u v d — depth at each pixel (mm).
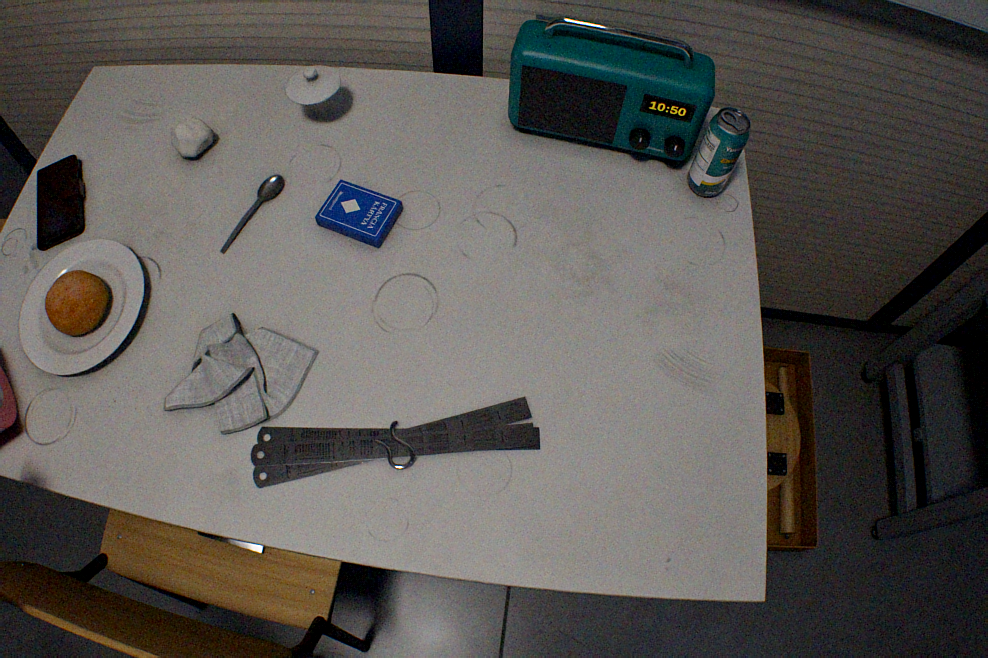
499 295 759
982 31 668
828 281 1373
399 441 670
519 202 819
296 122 876
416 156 849
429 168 841
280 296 752
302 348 722
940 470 1199
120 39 938
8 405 654
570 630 1247
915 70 801
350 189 799
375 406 695
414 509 647
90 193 821
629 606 1270
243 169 838
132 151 855
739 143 723
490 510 648
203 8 876
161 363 710
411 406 696
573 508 651
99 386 693
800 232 1225
